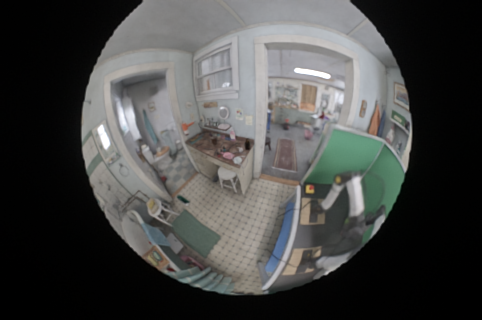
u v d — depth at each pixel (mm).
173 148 1963
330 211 235
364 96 259
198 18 229
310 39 336
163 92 1521
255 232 582
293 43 449
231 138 1181
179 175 1375
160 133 1608
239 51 688
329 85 2425
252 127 1056
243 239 487
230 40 629
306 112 3634
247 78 813
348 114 463
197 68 1008
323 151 407
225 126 1116
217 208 912
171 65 655
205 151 979
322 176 470
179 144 2163
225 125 1149
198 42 638
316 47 370
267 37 497
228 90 1023
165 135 1692
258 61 666
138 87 770
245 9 221
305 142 2436
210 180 1401
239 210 910
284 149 2219
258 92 820
